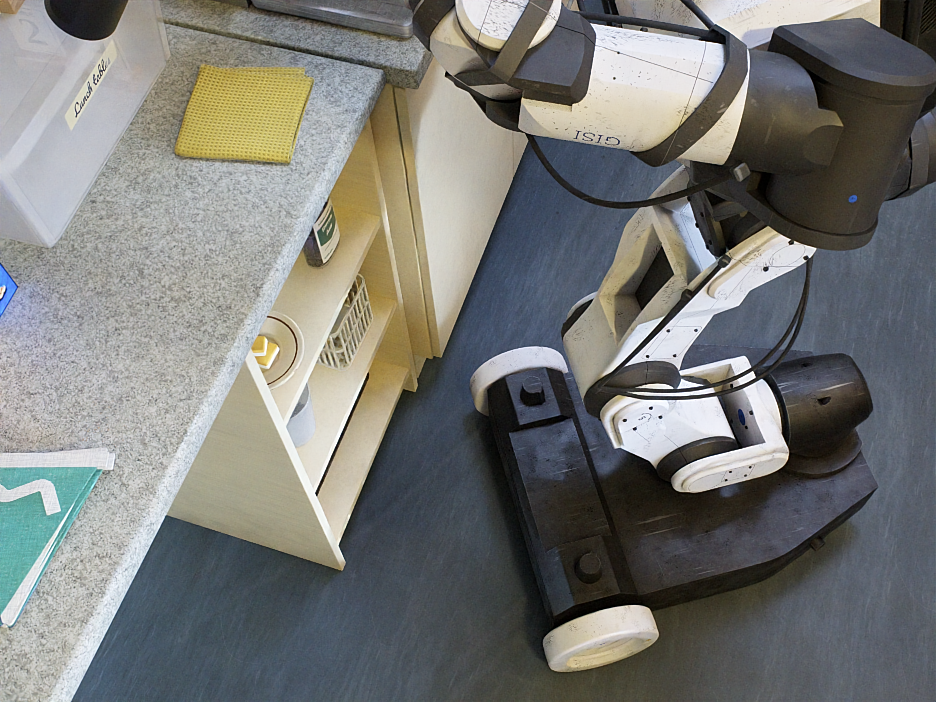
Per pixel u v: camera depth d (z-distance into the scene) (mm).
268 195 1296
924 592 1908
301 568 1981
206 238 1265
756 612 1901
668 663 1861
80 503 1076
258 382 1340
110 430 1133
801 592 1917
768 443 1707
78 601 1035
